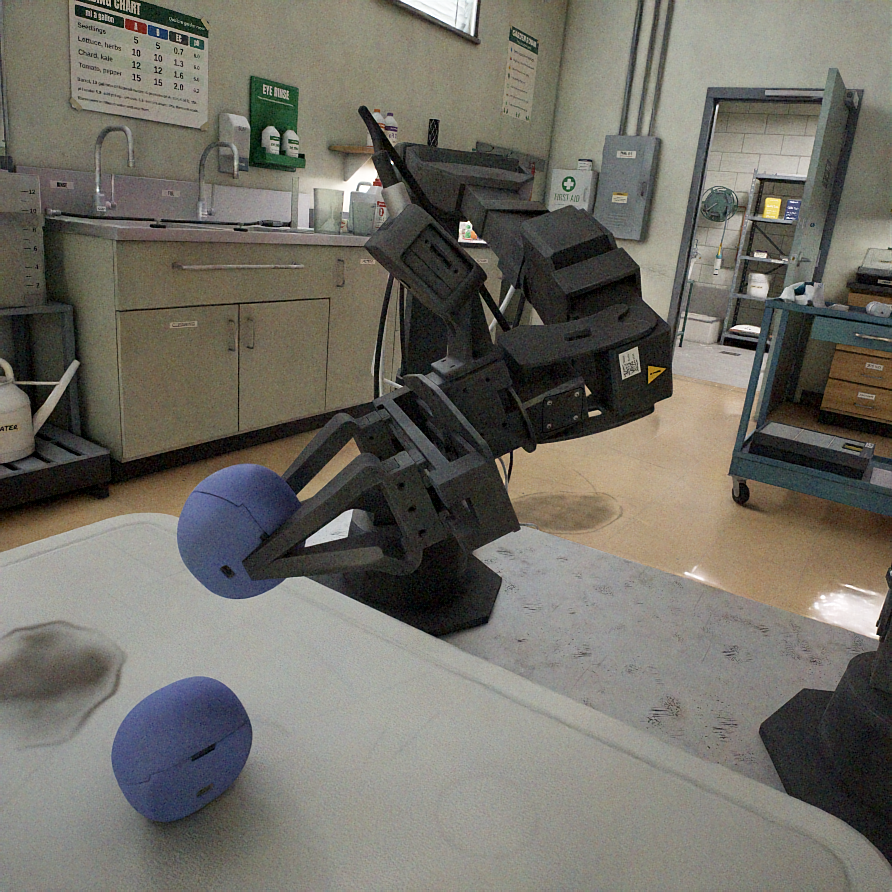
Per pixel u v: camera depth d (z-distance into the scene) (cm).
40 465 214.5
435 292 30.3
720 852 32.3
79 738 35.3
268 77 324.2
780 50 459.1
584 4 524.7
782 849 32.6
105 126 267.2
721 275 782.0
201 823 31.2
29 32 235.7
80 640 43.0
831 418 442.8
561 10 525.9
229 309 261.6
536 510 262.9
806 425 436.0
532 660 65.7
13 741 34.5
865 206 451.3
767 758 55.4
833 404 431.9
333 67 355.3
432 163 53.7
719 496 296.2
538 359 33.6
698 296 800.6
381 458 37.1
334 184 377.2
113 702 38.1
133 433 240.4
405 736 38.0
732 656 69.3
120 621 45.5
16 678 38.9
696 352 684.7
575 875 30.5
